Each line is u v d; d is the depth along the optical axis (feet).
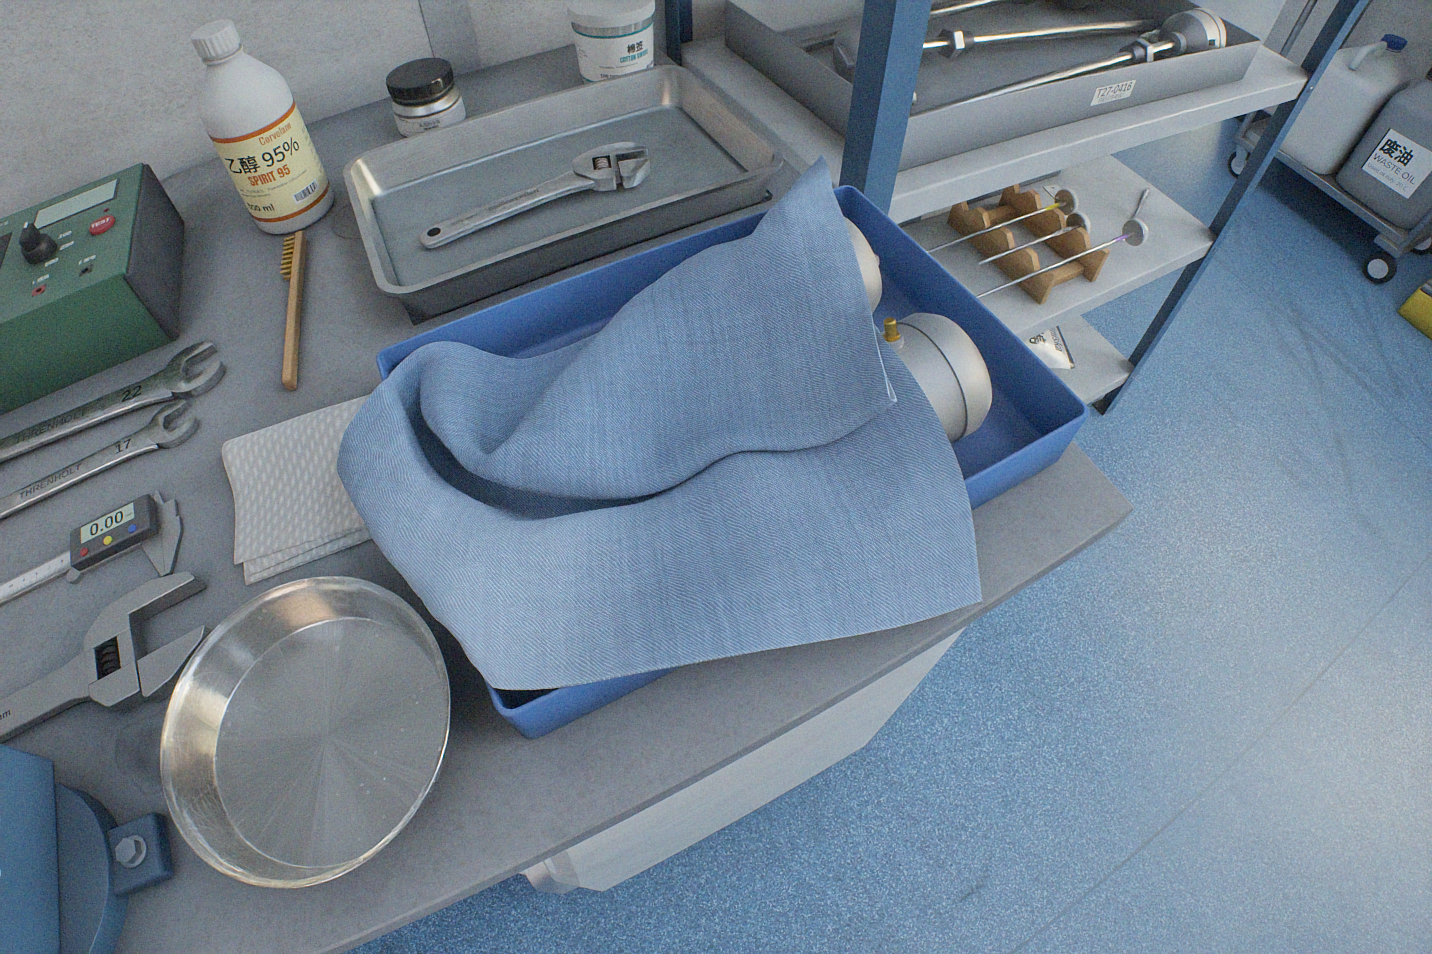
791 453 1.256
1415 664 3.784
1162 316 4.300
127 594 1.206
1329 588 4.129
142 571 1.285
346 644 1.167
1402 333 5.556
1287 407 5.033
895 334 1.233
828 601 1.085
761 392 1.344
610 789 1.072
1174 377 5.209
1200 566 4.268
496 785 1.074
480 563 1.093
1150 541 4.387
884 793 3.570
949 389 1.220
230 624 1.090
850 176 2.014
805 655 1.196
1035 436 1.440
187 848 0.993
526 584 1.101
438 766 0.962
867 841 3.433
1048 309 3.305
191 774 0.984
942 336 1.236
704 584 1.107
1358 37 6.113
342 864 0.955
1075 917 3.154
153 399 1.520
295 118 1.717
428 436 1.419
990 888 3.268
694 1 2.630
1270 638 3.956
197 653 1.055
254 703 1.102
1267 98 2.740
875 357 1.215
